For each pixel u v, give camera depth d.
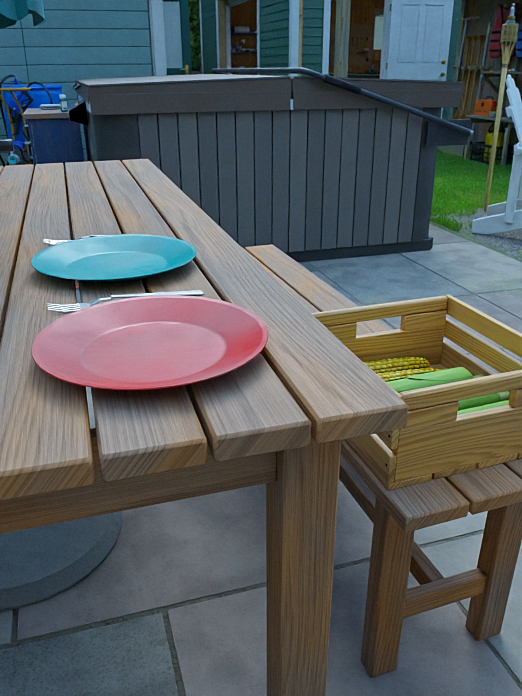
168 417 0.524
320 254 3.541
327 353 0.640
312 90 3.119
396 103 3.233
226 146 3.120
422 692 1.090
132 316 0.714
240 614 1.252
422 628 1.218
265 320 0.724
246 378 0.589
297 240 3.442
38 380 0.587
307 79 3.089
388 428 0.546
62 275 0.848
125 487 0.571
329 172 3.339
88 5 5.579
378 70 14.729
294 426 0.515
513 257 3.616
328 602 0.688
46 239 1.047
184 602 1.284
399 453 0.895
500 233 4.142
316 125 3.215
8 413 0.530
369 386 0.574
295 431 0.517
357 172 3.388
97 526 1.416
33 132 3.740
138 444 0.486
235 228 3.307
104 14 5.647
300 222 3.405
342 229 3.498
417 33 8.712
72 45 5.670
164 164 3.064
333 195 3.400
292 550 0.639
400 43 8.748
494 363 1.120
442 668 1.135
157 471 0.491
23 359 0.629
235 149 3.143
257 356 0.634
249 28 13.168
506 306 2.866
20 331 0.697
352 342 1.187
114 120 2.943
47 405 0.543
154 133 2.992
